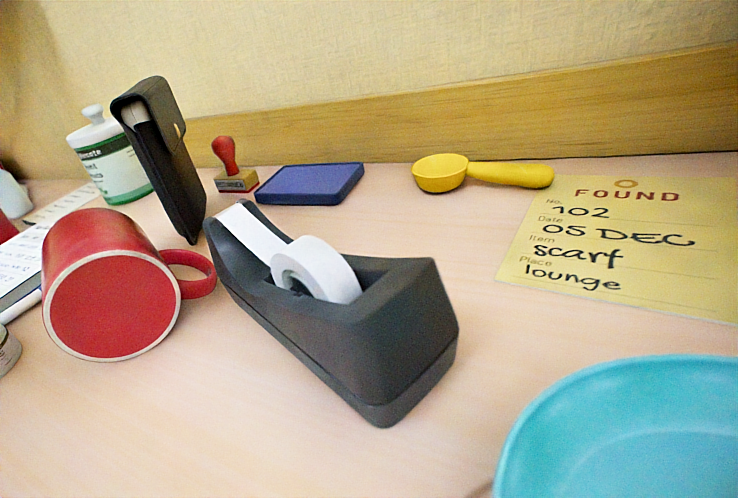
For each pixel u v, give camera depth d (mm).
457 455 158
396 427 174
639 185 264
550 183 286
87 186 707
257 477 173
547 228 254
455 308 222
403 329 154
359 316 148
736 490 123
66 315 228
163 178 329
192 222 359
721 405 137
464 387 181
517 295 217
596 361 174
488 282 231
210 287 287
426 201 325
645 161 286
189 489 177
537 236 250
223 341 253
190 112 529
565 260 227
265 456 180
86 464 203
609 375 145
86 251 225
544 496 131
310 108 413
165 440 202
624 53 275
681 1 249
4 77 719
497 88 313
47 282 223
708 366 138
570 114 299
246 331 254
